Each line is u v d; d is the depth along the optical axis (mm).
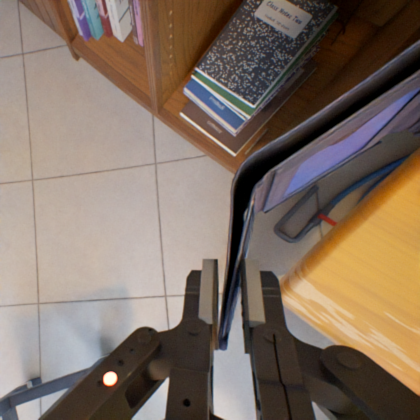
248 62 916
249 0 923
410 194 315
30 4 1163
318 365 114
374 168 1009
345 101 141
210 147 1023
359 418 115
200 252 1081
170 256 1099
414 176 316
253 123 984
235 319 1045
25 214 1218
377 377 104
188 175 1109
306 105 981
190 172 1109
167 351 129
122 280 1126
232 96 939
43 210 1205
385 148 1009
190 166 1110
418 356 305
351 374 106
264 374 110
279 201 228
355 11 973
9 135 1255
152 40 773
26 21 1270
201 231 1086
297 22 901
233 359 1038
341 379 105
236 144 989
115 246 1140
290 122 985
